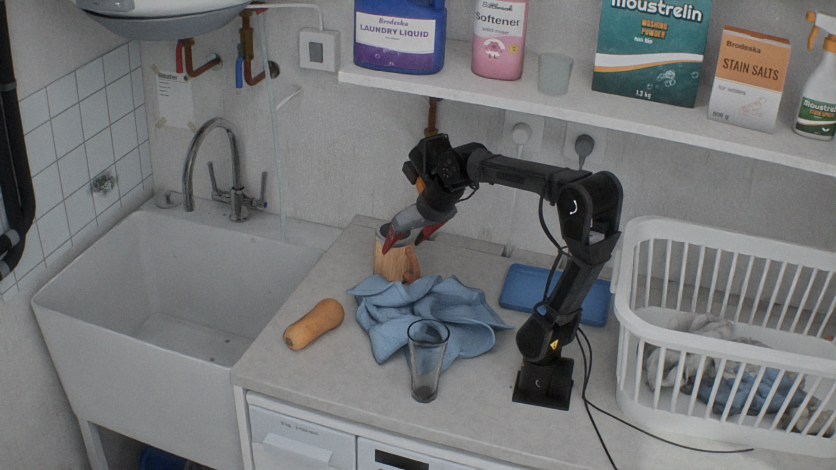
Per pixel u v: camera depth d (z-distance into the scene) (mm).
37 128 1587
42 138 1610
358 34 1424
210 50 1823
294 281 1911
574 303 1249
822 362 1127
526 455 1280
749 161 1534
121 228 1922
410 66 1421
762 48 1236
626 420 1347
